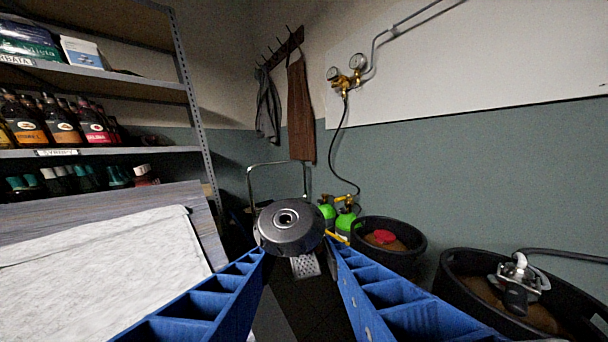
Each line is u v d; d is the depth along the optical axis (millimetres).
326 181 1052
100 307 150
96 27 863
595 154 340
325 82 850
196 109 906
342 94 721
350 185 897
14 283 180
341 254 71
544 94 362
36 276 189
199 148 958
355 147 813
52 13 768
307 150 1098
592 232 363
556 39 337
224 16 1233
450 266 461
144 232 283
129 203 445
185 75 845
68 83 790
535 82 368
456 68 461
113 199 484
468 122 478
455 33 447
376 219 663
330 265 73
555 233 402
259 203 1660
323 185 1086
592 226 361
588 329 298
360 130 768
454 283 346
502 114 425
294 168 1337
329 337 597
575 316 319
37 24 586
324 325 637
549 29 341
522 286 289
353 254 71
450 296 359
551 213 400
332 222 932
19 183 642
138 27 870
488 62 414
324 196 928
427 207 616
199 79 1222
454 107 483
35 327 135
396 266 452
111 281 180
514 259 366
